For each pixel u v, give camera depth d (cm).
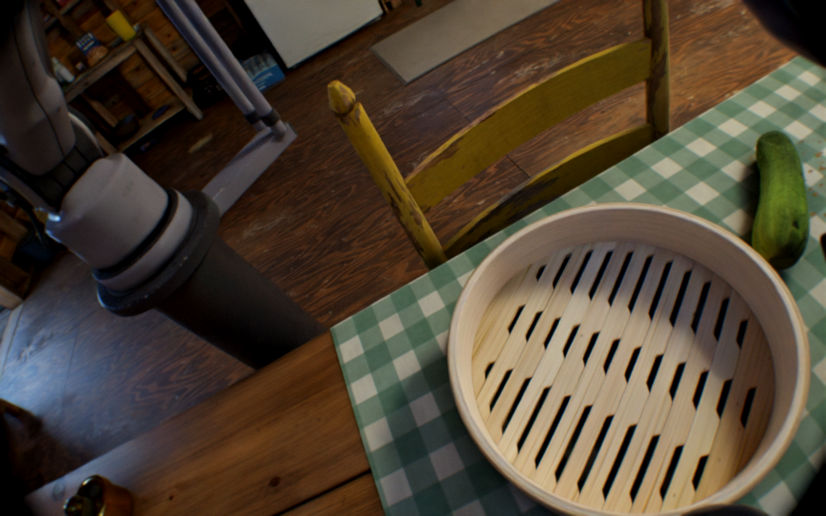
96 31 310.0
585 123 158.1
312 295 157.7
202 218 42.6
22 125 24.2
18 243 275.1
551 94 44.6
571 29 203.6
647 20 41.3
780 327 25.4
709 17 169.9
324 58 305.2
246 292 49.4
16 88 21.5
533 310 36.8
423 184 44.3
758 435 24.4
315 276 163.5
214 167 262.6
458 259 45.7
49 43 299.2
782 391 23.9
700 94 144.5
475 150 45.3
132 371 172.0
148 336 182.4
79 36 295.9
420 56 244.8
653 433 27.4
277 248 184.0
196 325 47.0
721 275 31.7
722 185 38.5
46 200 32.9
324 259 167.6
